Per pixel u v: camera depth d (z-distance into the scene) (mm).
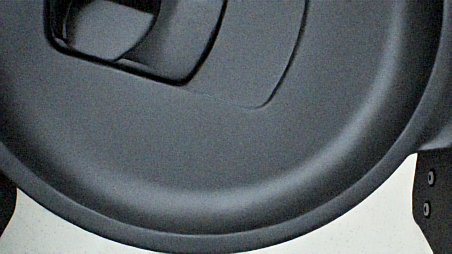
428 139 117
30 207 423
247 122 119
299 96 121
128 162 116
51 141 113
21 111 112
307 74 121
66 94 114
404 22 123
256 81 122
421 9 122
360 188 114
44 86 114
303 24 122
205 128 118
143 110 116
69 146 114
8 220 131
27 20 113
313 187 119
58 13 111
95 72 115
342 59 122
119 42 116
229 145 119
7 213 130
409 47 123
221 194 118
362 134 122
